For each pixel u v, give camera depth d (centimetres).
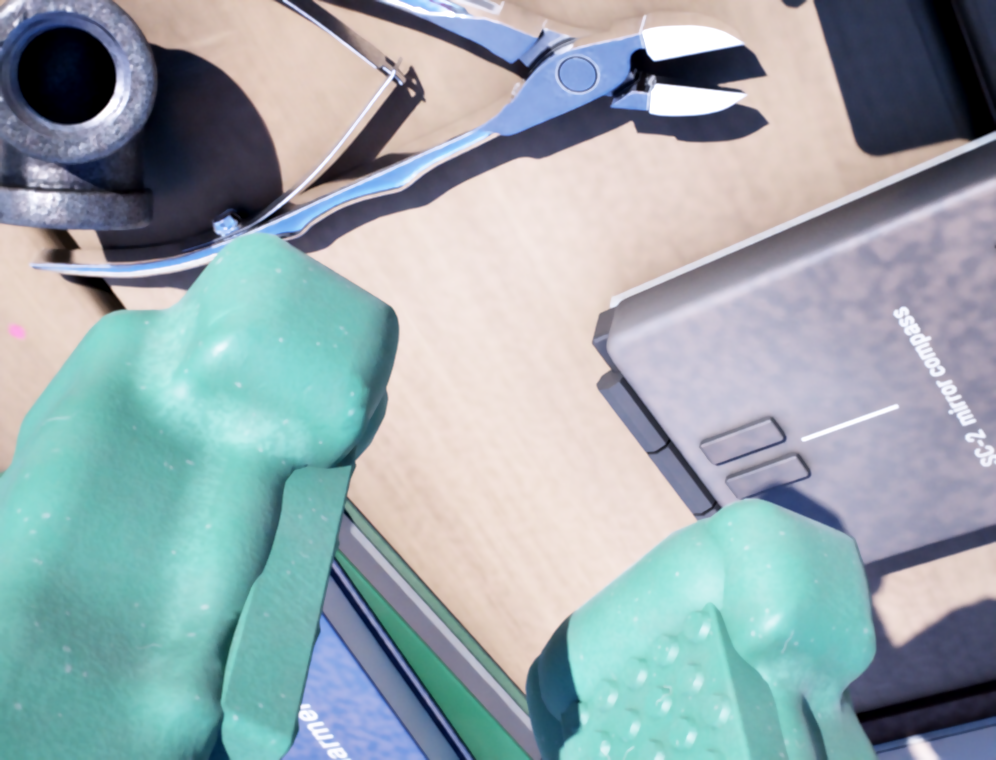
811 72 23.4
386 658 31.5
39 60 24.9
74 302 29.2
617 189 25.4
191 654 9.7
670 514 29.7
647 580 13.9
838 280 23.7
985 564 29.0
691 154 24.7
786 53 23.3
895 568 29.5
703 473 26.7
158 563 10.1
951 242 22.9
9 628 9.1
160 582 10.0
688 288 25.0
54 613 9.4
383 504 31.0
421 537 31.4
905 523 26.5
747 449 25.9
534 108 23.8
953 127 23.5
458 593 32.2
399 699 31.5
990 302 23.4
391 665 31.6
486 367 28.3
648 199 25.4
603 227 25.9
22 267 28.9
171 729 9.3
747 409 25.6
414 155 24.8
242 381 10.9
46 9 22.5
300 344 11.0
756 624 13.1
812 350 24.6
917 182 23.3
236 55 25.1
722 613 13.4
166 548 10.2
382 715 30.9
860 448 25.7
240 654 9.8
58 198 24.1
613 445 28.9
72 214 24.2
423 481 30.4
